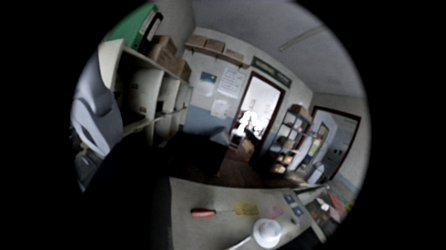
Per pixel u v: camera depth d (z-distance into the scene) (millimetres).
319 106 1616
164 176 145
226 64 1488
